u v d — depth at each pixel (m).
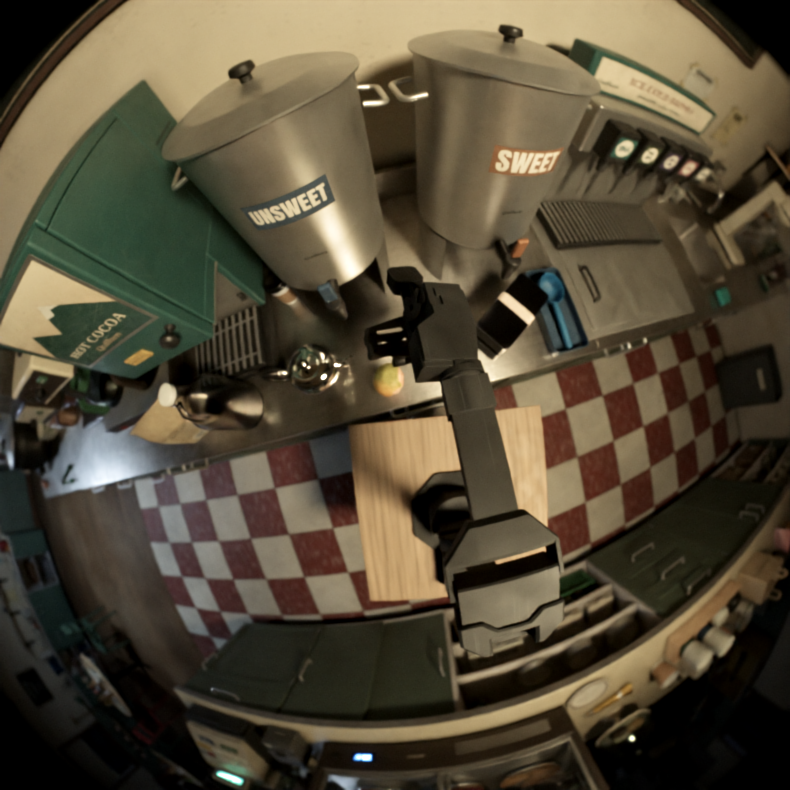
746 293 0.614
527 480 0.612
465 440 0.241
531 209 0.390
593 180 0.545
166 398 0.380
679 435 1.420
